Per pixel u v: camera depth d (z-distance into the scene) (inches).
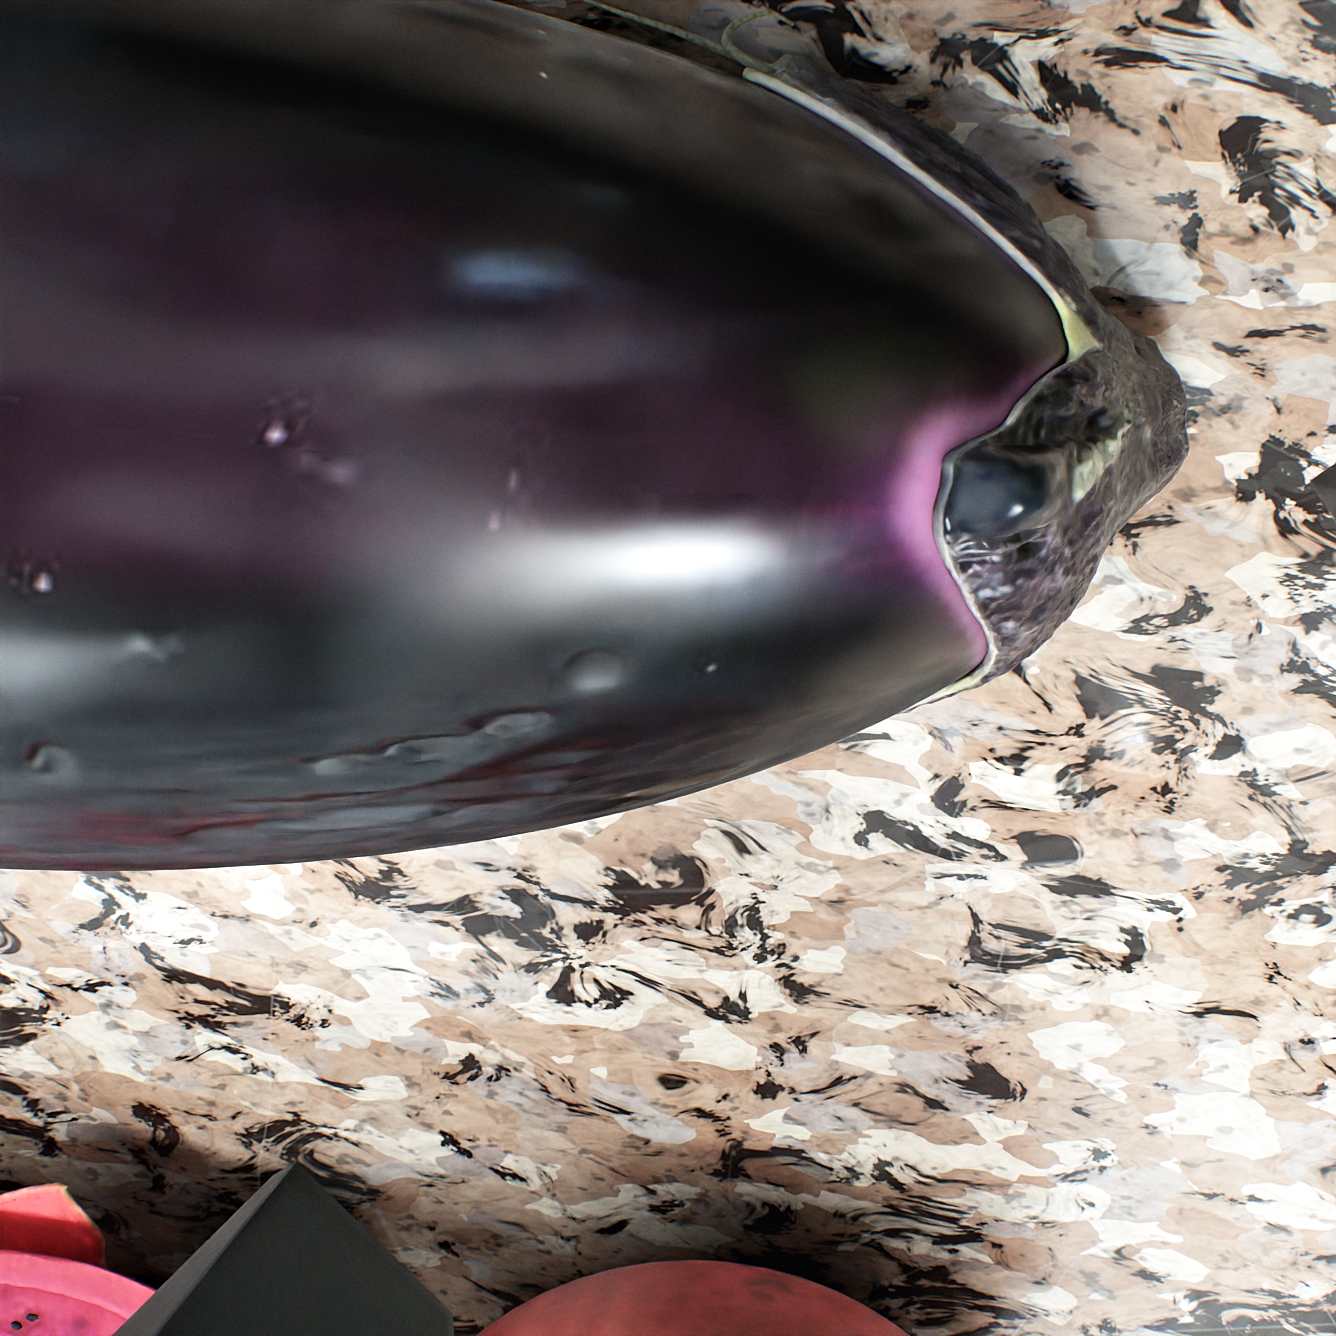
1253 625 7.37
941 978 8.30
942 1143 8.70
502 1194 9.21
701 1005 8.54
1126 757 7.71
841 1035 8.51
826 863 8.12
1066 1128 8.57
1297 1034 8.19
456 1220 9.33
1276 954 8.02
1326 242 6.66
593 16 6.67
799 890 8.20
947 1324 9.21
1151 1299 8.97
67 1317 8.26
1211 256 6.75
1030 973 8.23
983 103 6.63
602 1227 9.22
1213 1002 8.17
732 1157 8.91
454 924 8.53
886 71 6.62
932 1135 8.69
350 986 8.77
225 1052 9.06
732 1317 7.67
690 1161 8.95
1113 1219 8.78
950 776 7.86
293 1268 3.18
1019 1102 8.54
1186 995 8.17
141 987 8.96
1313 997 8.09
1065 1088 8.48
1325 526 7.15
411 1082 8.97
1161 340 6.92
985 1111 8.59
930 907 8.15
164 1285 3.12
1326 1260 8.73
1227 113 6.51
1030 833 7.92
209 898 8.66
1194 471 7.13
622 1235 9.22
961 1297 9.12
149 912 8.75
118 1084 9.26
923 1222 8.93
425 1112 9.04
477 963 8.61
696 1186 9.02
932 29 6.53
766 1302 7.83
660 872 8.26
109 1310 8.27
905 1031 8.45
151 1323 2.93
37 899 8.82
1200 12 6.36
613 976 8.53
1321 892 7.86
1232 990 8.13
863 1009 8.43
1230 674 7.48
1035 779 7.81
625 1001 8.59
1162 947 8.08
